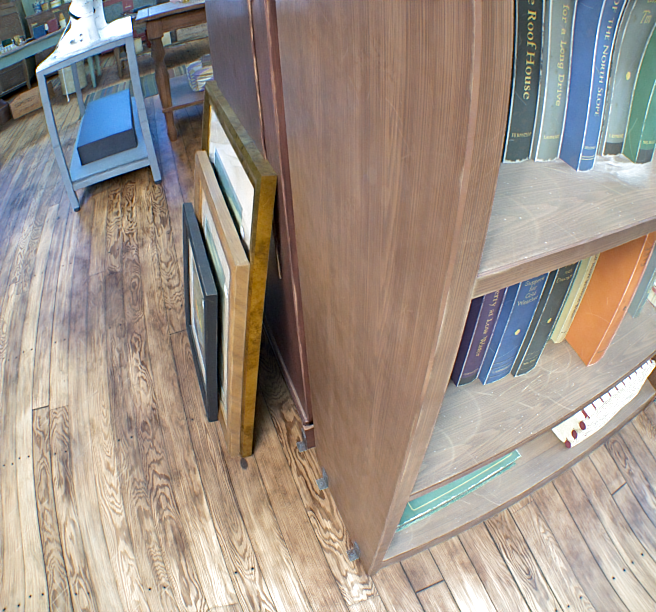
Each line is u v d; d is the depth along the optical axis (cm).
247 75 55.7
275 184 57.7
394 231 28.5
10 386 115.5
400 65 21.1
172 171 200.9
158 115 260.8
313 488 94.3
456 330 27.2
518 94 30.3
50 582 73.1
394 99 23.1
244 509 91.1
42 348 126.6
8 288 149.5
